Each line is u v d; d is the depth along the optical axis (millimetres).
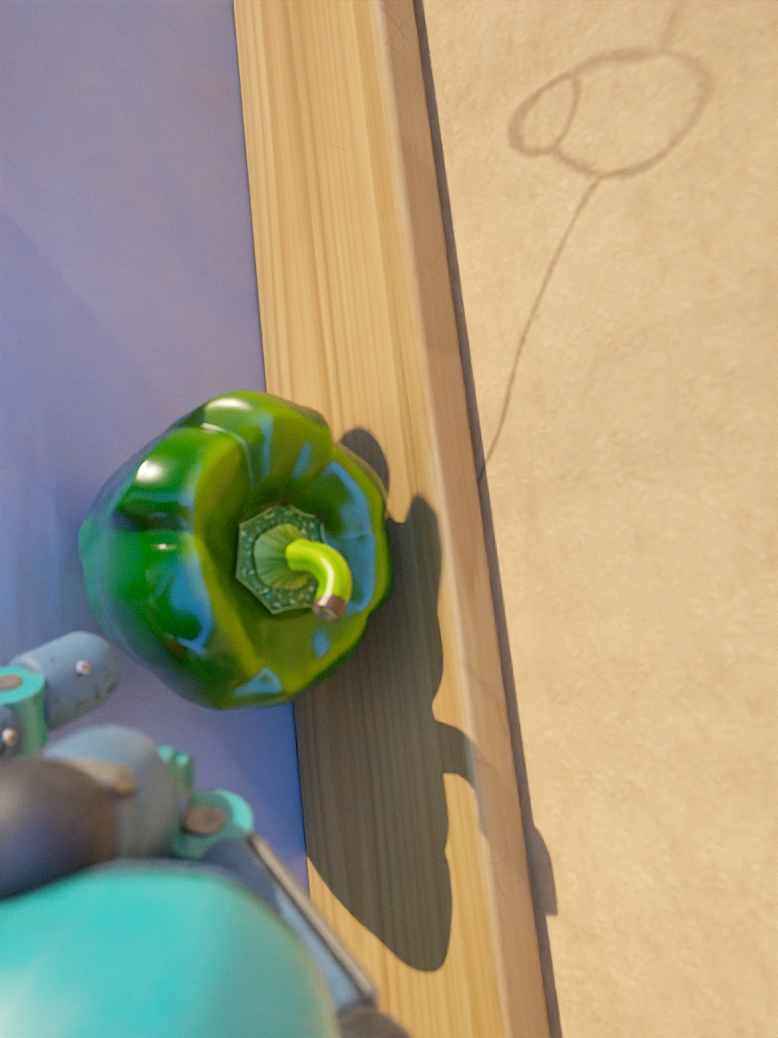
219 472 194
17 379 261
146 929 65
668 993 190
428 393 236
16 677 151
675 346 192
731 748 179
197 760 271
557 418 222
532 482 229
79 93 296
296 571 201
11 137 277
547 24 227
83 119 295
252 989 65
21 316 266
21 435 258
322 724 279
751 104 177
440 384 239
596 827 209
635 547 200
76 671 158
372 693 255
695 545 187
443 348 243
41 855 70
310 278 291
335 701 272
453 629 224
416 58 264
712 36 185
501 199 241
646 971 196
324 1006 71
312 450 210
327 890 274
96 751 90
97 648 164
